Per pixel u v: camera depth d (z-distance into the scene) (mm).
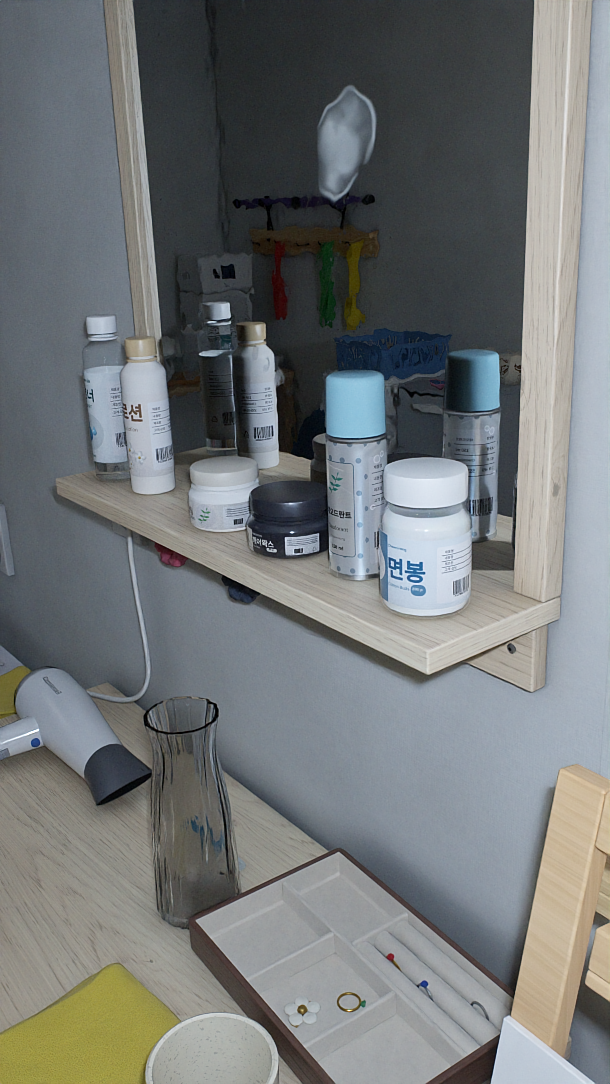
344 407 686
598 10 562
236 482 831
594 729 692
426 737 846
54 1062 753
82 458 1290
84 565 1371
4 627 1733
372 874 914
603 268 599
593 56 571
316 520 772
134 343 917
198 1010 810
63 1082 735
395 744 885
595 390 624
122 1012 796
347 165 739
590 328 616
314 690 972
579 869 488
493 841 808
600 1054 765
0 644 1776
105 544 1296
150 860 997
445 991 787
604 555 649
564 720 713
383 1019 782
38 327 1304
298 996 812
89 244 1131
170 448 958
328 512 728
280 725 1041
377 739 905
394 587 656
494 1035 745
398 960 826
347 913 904
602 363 615
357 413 685
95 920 917
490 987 791
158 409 935
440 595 647
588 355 622
